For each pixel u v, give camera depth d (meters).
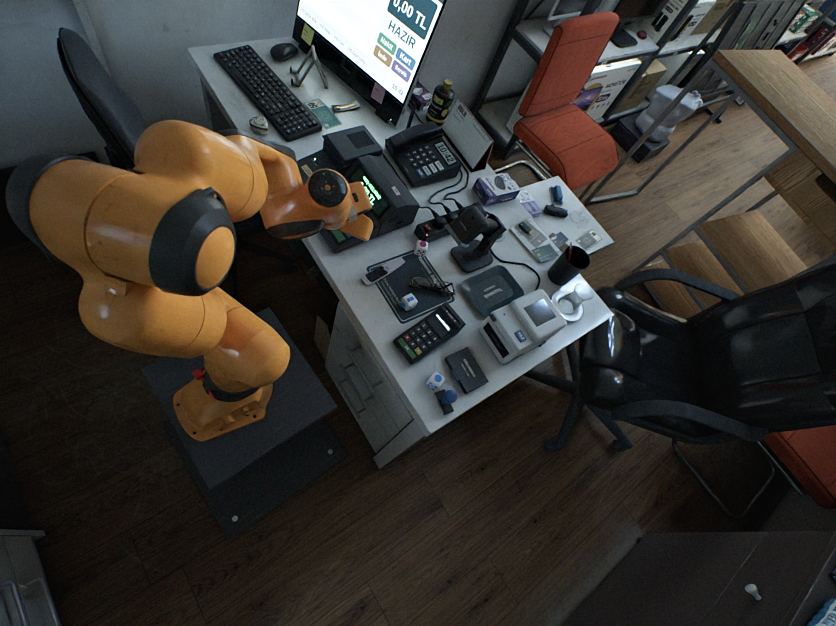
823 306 1.291
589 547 1.720
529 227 1.380
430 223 1.252
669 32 2.519
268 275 1.920
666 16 2.573
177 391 0.998
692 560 1.390
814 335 1.297
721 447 2.108
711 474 2.022
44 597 1.164
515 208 1.435
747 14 2.634
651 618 1.256
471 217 1.044
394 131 1.461
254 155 0.600
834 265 1.313
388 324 1.111
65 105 1.474
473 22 2.174
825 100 1.905
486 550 1.618
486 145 1.386
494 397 1.923
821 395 1.194
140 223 0.394
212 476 0.936
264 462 1.554
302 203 0.758
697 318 1.715
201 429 0.954
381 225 1.180
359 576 1.476
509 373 1.134
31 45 1.290
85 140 1.608
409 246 1.247
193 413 0.925
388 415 1.312
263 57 1.467
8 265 1.659
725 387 1.459
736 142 3.583
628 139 3.049
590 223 1.951
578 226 1.894
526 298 1.103
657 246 2.698
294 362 1.100
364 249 1.202
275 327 1.131
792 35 3.840
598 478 1.868
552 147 2.070
